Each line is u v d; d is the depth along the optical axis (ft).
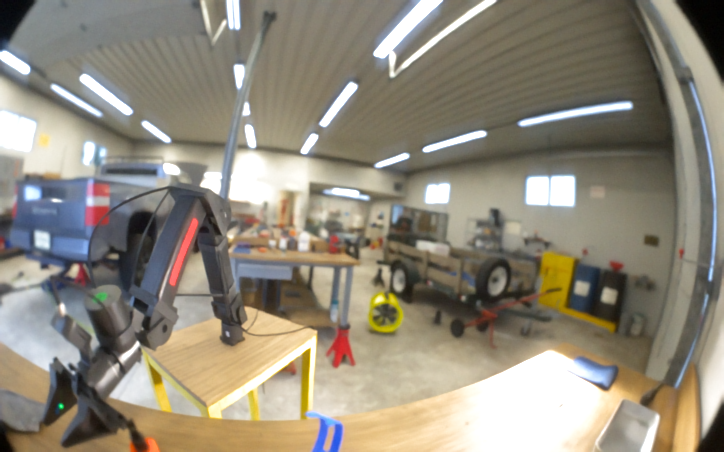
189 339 1.835
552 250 15.161
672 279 4.090
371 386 5.810
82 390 0.432
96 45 3.642
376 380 6.103
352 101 15.102
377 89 13.034
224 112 17.348
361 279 17.646
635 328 7.346
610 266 9.484
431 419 1.284
